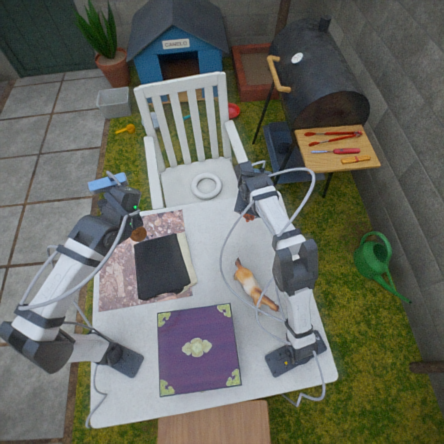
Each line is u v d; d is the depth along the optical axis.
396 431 1.289
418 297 1.437
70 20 2.286
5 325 0.440
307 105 1.152
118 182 0.616
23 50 2.452
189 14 1.953
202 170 1.510
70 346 0.513
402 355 1.442
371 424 1.307
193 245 1.010
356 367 1.431
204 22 2.019
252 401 0.999
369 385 1.389
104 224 0.519
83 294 1.638
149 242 0.991
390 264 1.662
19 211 1.921
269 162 2.095
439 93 1.169
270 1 2.322
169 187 1.459
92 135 2.263
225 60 2.733
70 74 2.679
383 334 1.505
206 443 0.938
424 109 1.267
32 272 1.704
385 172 1.622
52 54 2.527
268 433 0.950
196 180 1.444
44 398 1.375
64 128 2.311
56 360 0.485
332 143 1.227
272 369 0.805
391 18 1.403
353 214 1.871
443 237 1.236
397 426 1.299
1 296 1.634
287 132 1.954
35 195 1.984
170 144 1.400
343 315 1.559
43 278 1.685
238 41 2.620
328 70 1.165
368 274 1.608
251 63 2.585
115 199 0.550
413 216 1.423
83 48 2.520
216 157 1.542
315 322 0.877
